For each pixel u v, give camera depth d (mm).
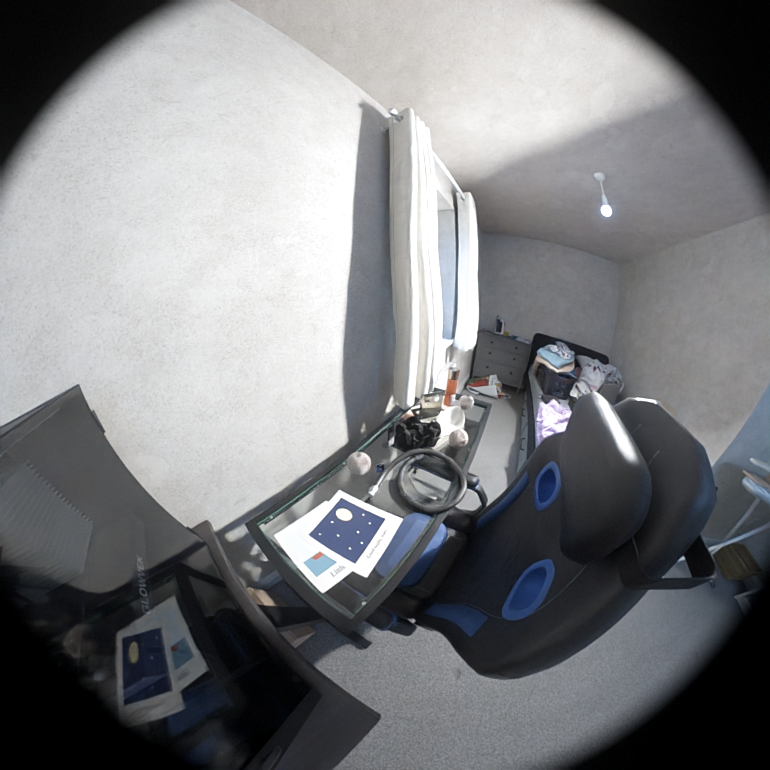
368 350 723
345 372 654
